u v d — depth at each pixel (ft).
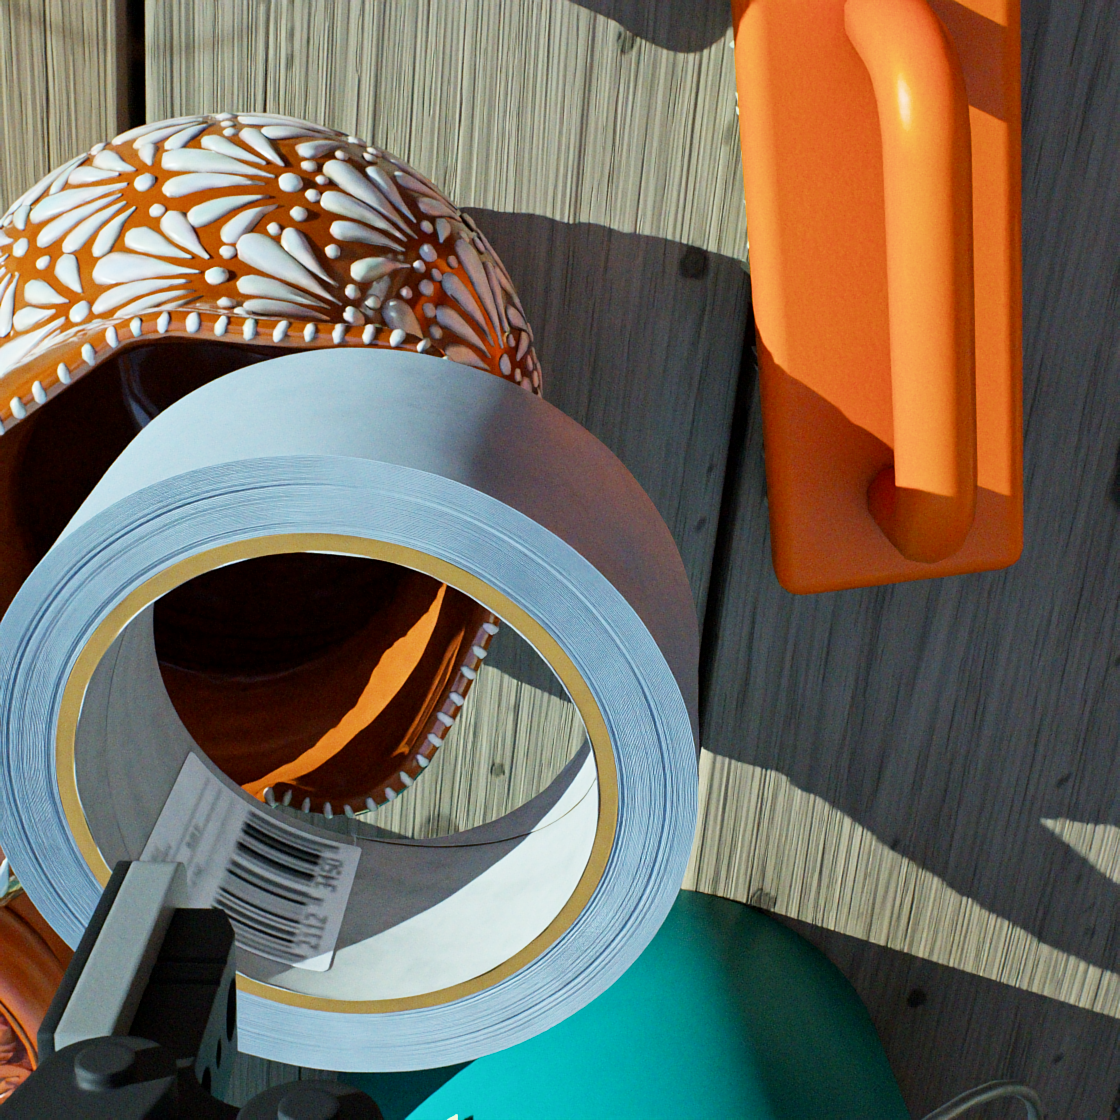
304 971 0.986
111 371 1.438
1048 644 1.626
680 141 1.409
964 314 1.189
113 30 1.349
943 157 1.138
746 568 1.576
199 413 0.925
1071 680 1.644
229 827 1.055
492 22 1.361
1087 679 1.644
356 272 1.173
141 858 0.973
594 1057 1.484
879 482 1.378
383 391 0.908
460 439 0.877
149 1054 0.524
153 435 0.941
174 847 1.005
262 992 0.971
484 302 1.241
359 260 1.180
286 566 1.476
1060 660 1.634
